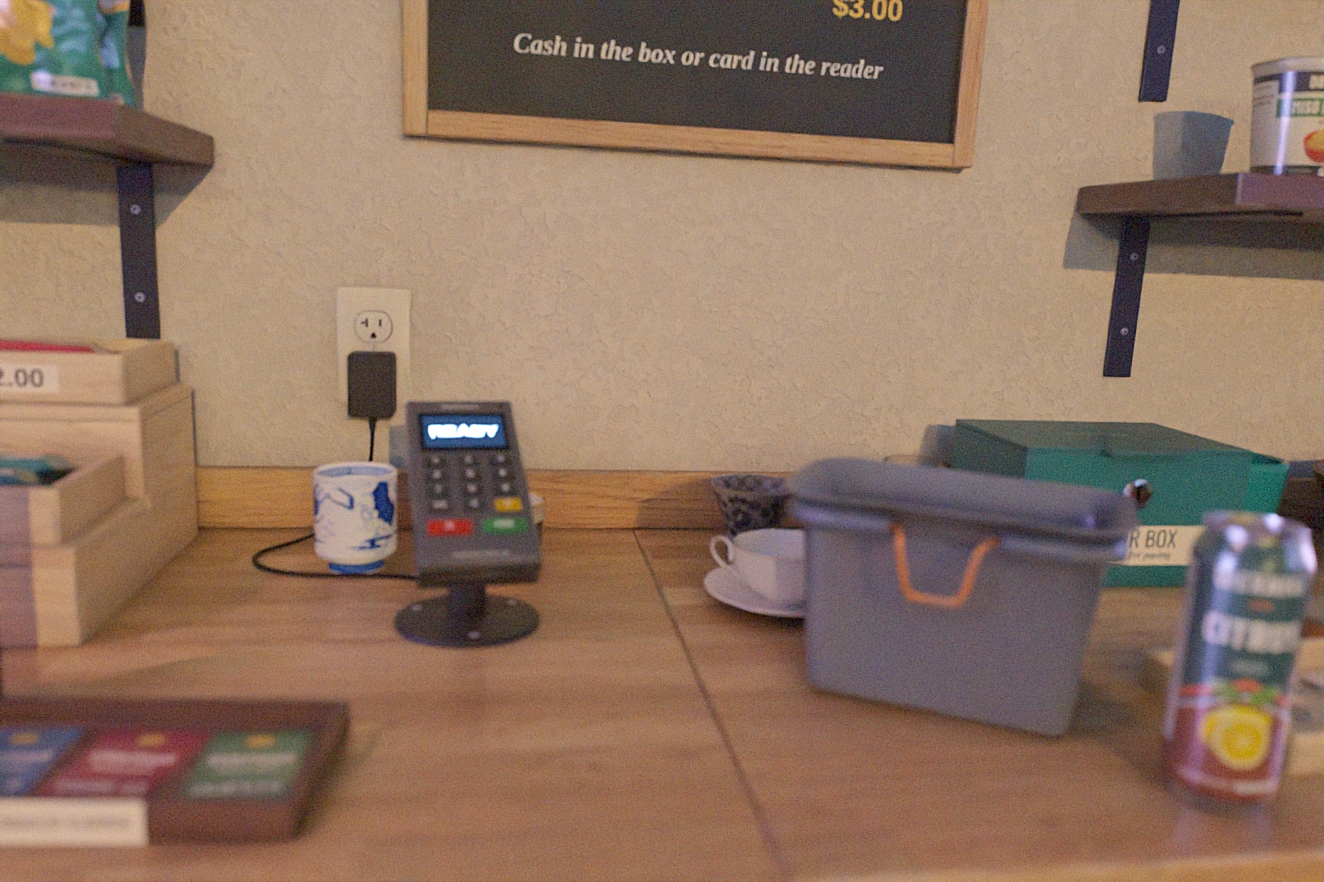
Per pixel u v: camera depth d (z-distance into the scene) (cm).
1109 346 111.2
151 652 70.0
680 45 97.3
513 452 78.3
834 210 104.3
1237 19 106.9
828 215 104.3
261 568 88.0
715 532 106.0
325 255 97.7
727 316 104.8
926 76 101.4
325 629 75.4
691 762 58.3
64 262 94.3
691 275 103.4
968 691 64.2
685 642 76.3
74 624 69.9
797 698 67.3
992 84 104.3
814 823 52.6
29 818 47.7
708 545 101.3
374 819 51.2
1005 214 107.2
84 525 73.5
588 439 105.1
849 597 65.9
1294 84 90.3
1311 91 89.8
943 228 106.5
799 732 62.6
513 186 99.1
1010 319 109.6
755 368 106.3
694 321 104.4
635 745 60.0
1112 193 101.6
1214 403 115.3
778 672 71.4
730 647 75.5
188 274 96.1
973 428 100.1
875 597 65.3
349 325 98.8
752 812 53.4
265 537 97.3
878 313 107.2
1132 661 76.3
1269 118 92.5
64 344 84.4
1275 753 54.1
